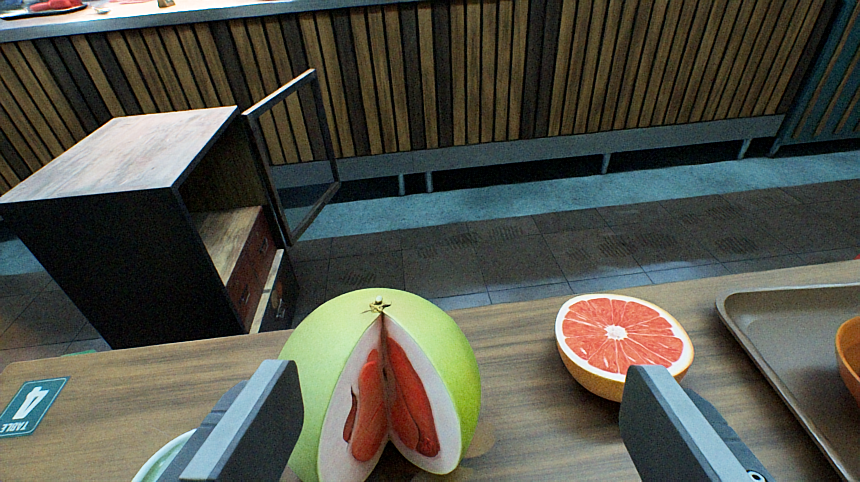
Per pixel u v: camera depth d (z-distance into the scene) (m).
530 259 1.634
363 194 2.116
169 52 1.523
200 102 1.643
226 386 0.382
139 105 1.638
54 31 1.430
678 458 0.076
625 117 1.880
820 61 1.789
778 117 1.942
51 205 0.800
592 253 1.637
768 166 2.073
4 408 0.380
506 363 0.382
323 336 0.253
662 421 0.081
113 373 0.403
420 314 0.270
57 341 1.460
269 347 0.416
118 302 0.966
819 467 0.294
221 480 0.071
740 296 0.401
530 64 1.682
